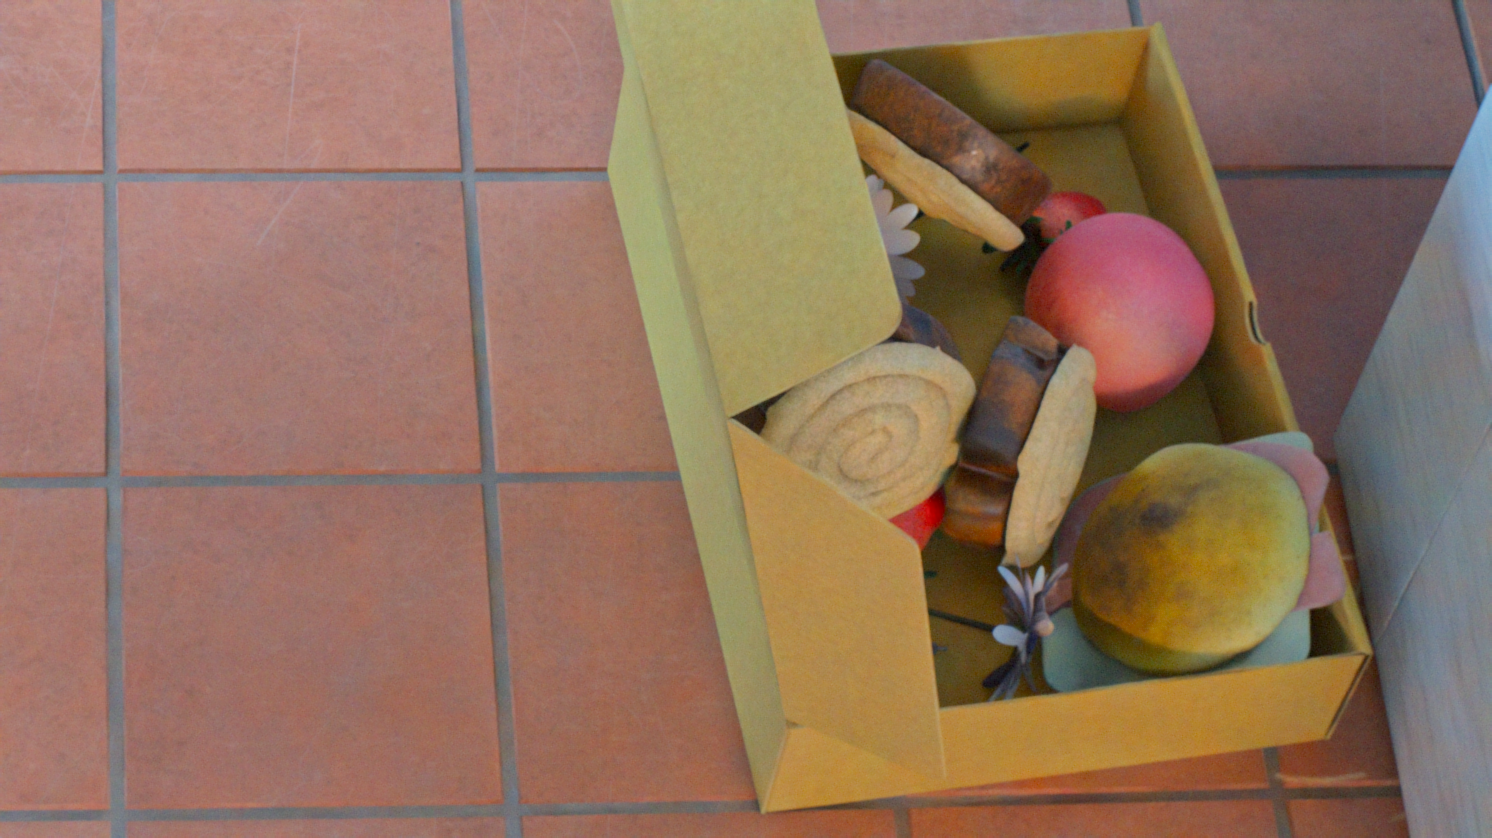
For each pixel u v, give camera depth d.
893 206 1.817
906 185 1.723
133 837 1.629
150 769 1.647
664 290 1.727
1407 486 1.647
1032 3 1.888
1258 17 1.890
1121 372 1.708
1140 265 1.701
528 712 1.669
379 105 1.837
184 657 1.676
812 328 1.384
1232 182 1.836
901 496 1.667
